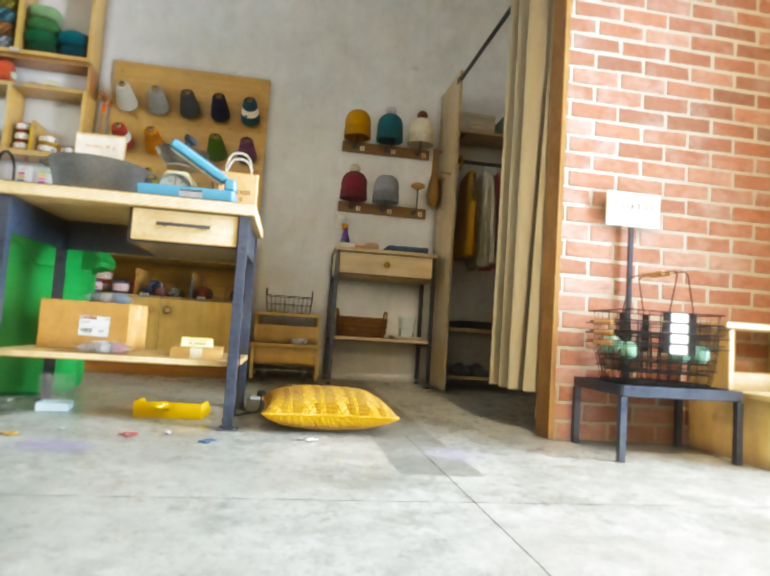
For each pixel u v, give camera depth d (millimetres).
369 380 3942
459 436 2027
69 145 3714
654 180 2225
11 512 999
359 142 4017
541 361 2181
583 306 2141
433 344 3864
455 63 4189
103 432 1705
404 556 918
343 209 3967
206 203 1877
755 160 2306
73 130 3724
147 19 3845
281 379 3637
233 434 1801
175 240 1880
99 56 3739
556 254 2128
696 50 2292
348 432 1964
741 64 2321
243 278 1901
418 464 1560
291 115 3966
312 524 1038
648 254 2197
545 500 1291
